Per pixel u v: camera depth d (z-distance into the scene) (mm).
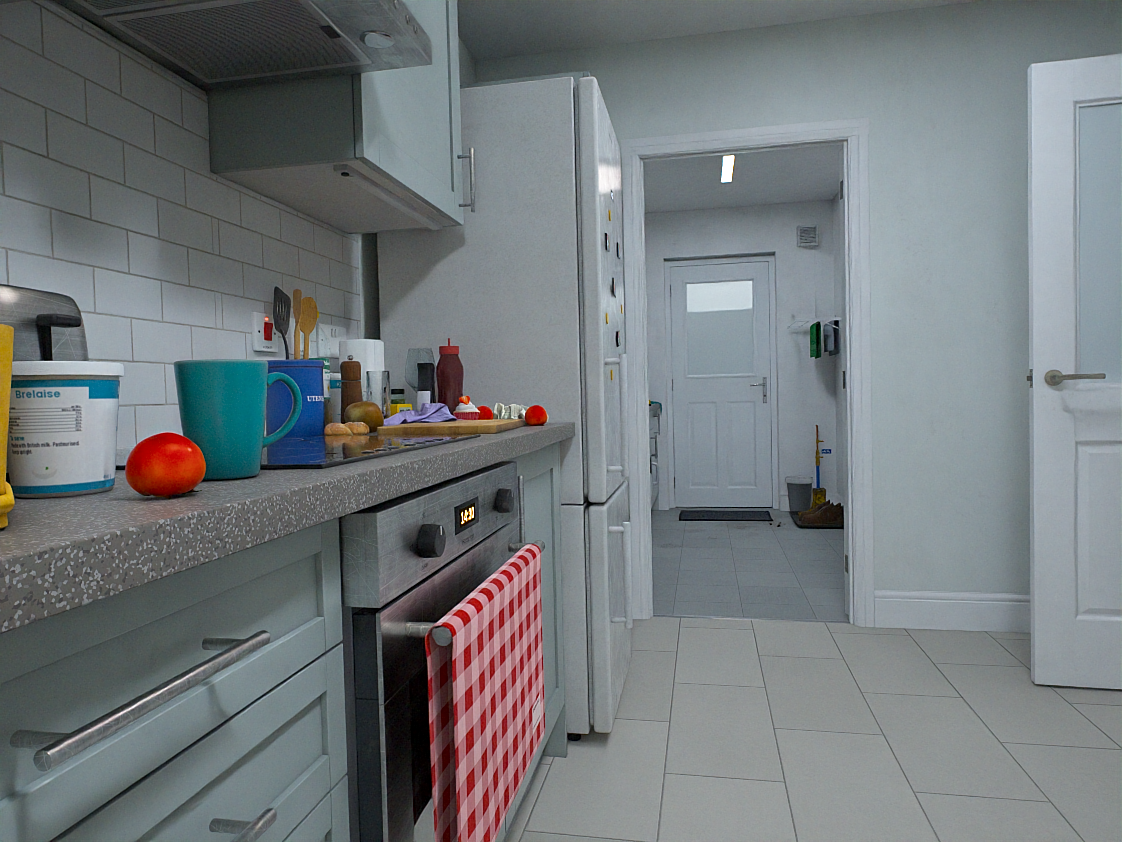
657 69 3108
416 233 2092
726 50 3051
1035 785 1795
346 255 2024
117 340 1227
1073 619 2343
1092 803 1712
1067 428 2327
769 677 2511
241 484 669
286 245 1732
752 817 1691
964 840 1585
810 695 2355
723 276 6094
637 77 3126
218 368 689
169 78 1359
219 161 1464
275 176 1513
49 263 1102
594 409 2010
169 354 1346
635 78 3127
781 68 3011
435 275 2086
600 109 2054
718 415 6141
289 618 702
